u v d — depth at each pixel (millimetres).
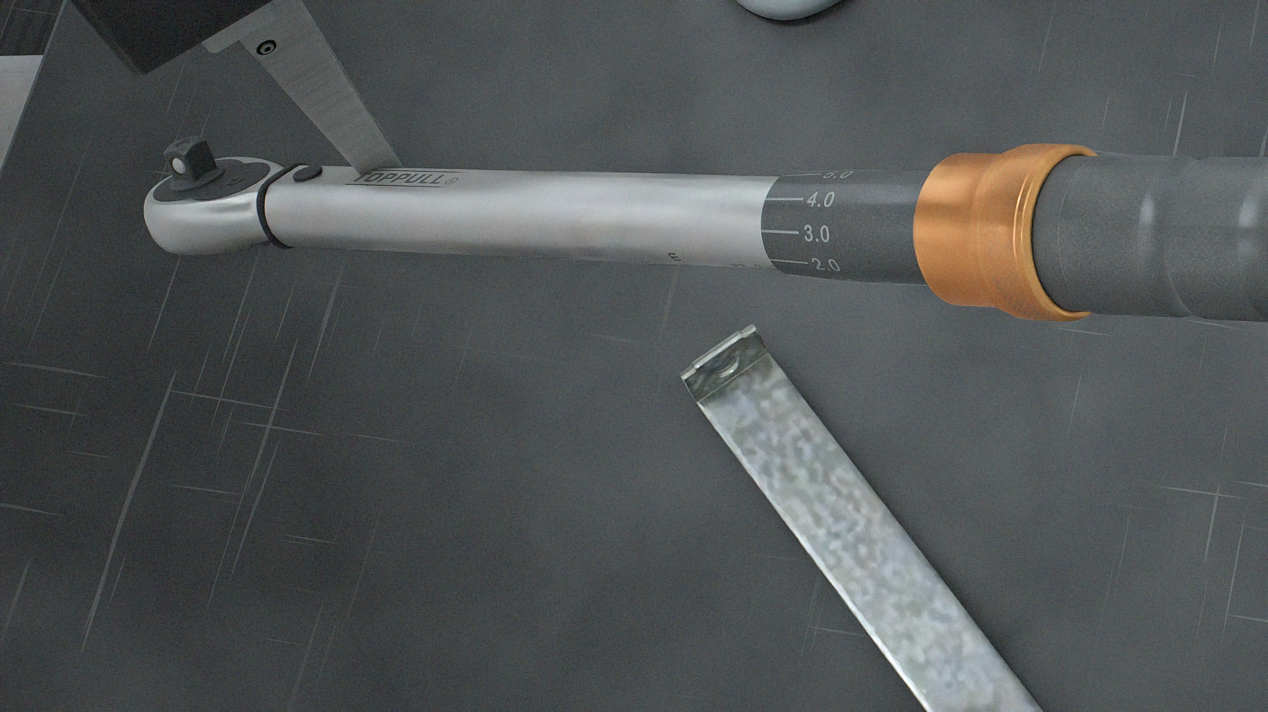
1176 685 848
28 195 937
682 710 855
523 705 859
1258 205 475
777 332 901
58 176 939
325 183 595
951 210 505
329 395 903
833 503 873
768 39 941
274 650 871
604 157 928
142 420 904
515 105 938
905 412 887
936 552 869
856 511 871
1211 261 478
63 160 941
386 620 872
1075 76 928
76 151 942
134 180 937
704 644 863
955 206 505
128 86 951
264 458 896
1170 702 846
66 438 903
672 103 934
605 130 932
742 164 924
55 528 891
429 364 904
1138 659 852
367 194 586
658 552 875
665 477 884
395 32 952
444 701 861
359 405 901
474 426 895
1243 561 861
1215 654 851
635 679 860
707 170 924
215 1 468
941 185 508
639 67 940
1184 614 856
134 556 886
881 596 859
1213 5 935
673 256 548
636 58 942
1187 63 927
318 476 892
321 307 915
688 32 944
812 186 528
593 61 942
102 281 923
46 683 872
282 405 902
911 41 937
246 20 477
